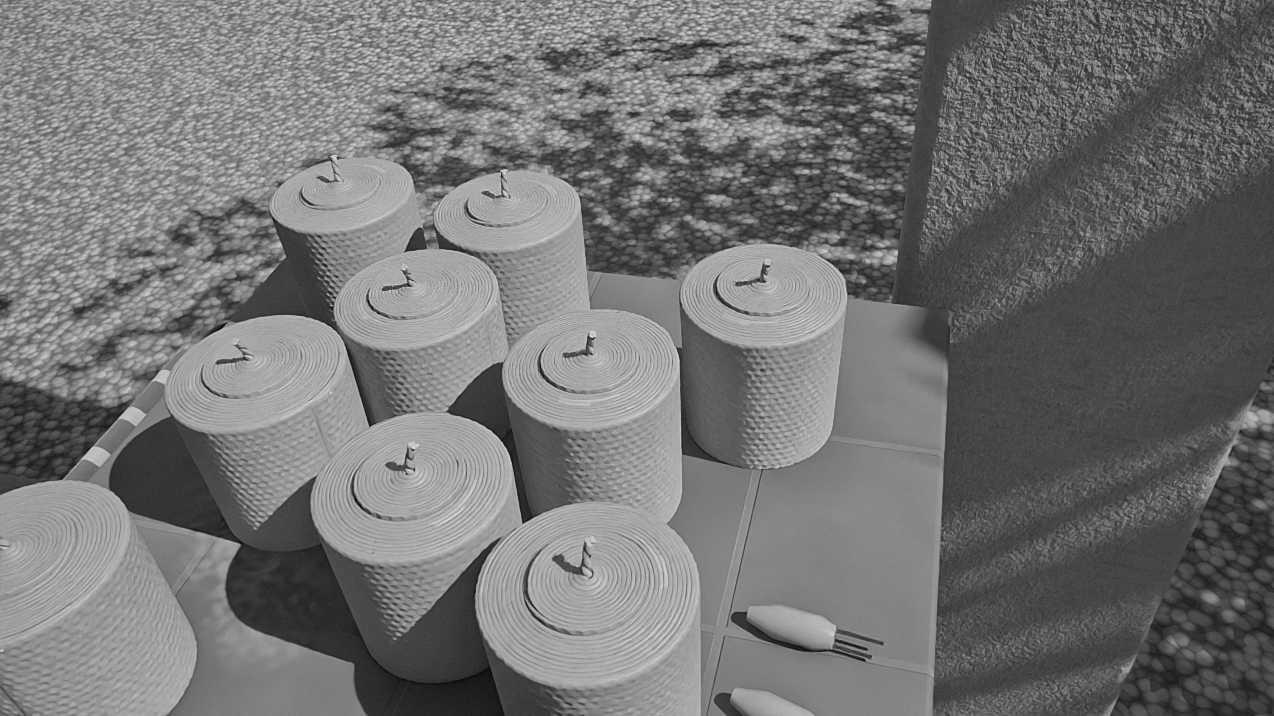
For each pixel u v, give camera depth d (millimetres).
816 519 588
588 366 540
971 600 1031
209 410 537
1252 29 625
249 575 582
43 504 493
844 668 515
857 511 591
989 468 910
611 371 537
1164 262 738
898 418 646
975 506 945
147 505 629
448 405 606
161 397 748
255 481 553
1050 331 801
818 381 585
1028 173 721
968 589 1022
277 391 545
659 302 751
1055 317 791
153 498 633
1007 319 804
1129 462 865
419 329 580
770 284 582
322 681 528
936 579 554
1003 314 802
